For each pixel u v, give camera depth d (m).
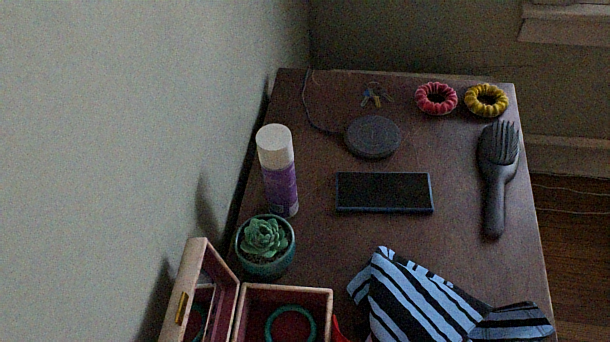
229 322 0.571
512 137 0.764
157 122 0.470
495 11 1.322
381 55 1.503
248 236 0.629
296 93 0.896
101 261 0.390
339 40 1.480
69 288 0.350
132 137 0.422
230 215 0.769
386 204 0.725
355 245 0.695
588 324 1.455
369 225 0.715
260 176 0.779
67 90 0.326
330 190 0.757
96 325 0.392
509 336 0.601
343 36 1.466
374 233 0.706
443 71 1.518
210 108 0.623
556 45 1.381
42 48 0.297
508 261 0.670
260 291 0.613
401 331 0.579
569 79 1.471
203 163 0.616
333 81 0.913
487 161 0.760
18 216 0.290
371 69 1.555
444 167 0.776
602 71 1.429
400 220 0.718
